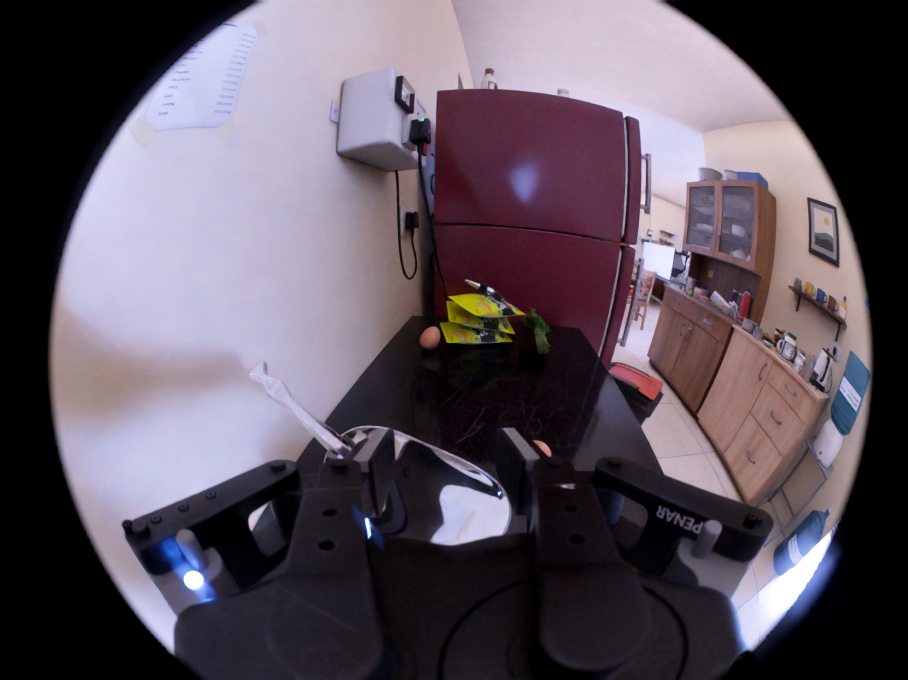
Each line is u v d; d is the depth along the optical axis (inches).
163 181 2.39
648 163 20.60
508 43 31.40
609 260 27.30
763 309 37.57
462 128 21.99
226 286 6.91
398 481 4.04
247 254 7.64
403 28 9.63
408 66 14.83
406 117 11.30
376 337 22.28
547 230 27.20
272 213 8.38
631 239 25.38
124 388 2.59
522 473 2.99
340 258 14.99
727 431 41.75
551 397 17.42
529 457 3.04
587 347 24.68
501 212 26.79
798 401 17.67
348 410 15.75
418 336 26.01
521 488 3.00
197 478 5.32
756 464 27.80
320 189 11.20
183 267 4.66
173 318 4.63
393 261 24.03
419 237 31.26
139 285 2.92
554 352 23.49
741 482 31.25
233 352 7.72
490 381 19.14
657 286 208.07
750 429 32.94
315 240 12.08
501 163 23.80
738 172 27.74
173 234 3.79
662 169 102.32
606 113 17.60
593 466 11.94
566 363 21.69
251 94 3.67
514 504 3.11
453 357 22.27
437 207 27.38
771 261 30.06
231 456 7.36
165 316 4.26
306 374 12.96
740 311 43.00
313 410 13.71
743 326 39.09
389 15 6.51
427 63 18.70
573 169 22.70
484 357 22.37
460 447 13.48
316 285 13.02
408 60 14.18
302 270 11.55
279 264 9.75
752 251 32.91
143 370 3.45
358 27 5.46
